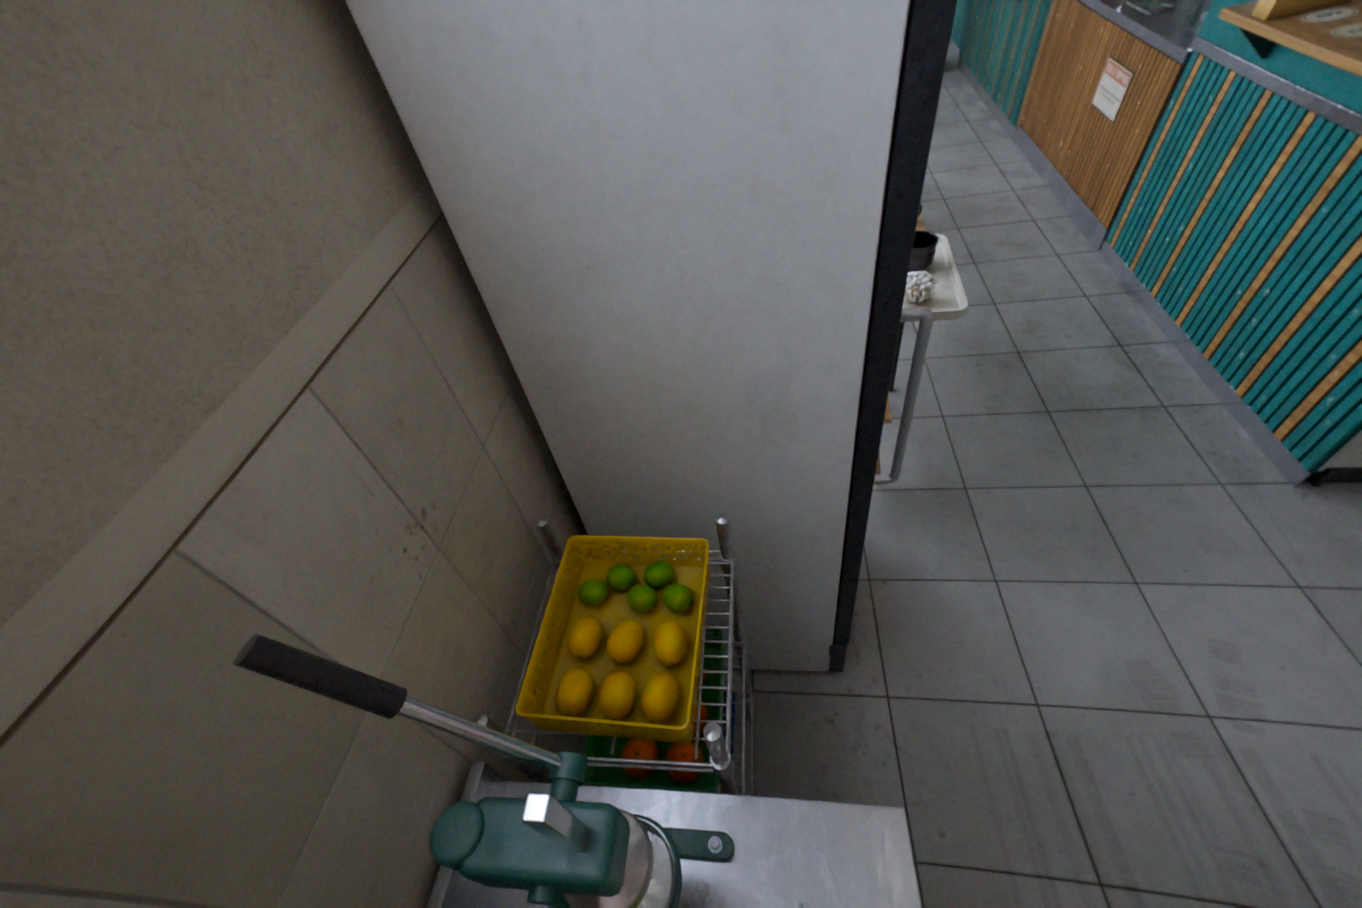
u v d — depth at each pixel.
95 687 0.423
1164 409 2.329
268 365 0.559
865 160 0.692
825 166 0.700
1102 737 1.606
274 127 0.581
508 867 0.496
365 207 0.700
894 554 2.063
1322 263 1.924
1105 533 2.005
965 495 2.187
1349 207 1.844
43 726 0.397
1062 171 3.431
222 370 0.515
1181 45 2.528
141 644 0.449
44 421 0.398
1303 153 1.984
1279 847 1.426
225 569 0.512
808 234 0.763
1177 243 2.523
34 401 0.394
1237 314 2.218
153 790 0.459
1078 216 3.266
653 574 1.040
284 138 0.592
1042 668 1.741
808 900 0.782
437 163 0.740
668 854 0.668
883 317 0.847
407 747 0.746
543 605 1.089
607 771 1.201
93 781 0.423
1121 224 2.886
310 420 0.606
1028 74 3.876
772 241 0.775
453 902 0.780
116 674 0.434
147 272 0.461
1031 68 3.826
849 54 0.619
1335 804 1.468
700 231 0.773
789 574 1.385
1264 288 2.110
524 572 1.094
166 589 0.466
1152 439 2.240
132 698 0.444
